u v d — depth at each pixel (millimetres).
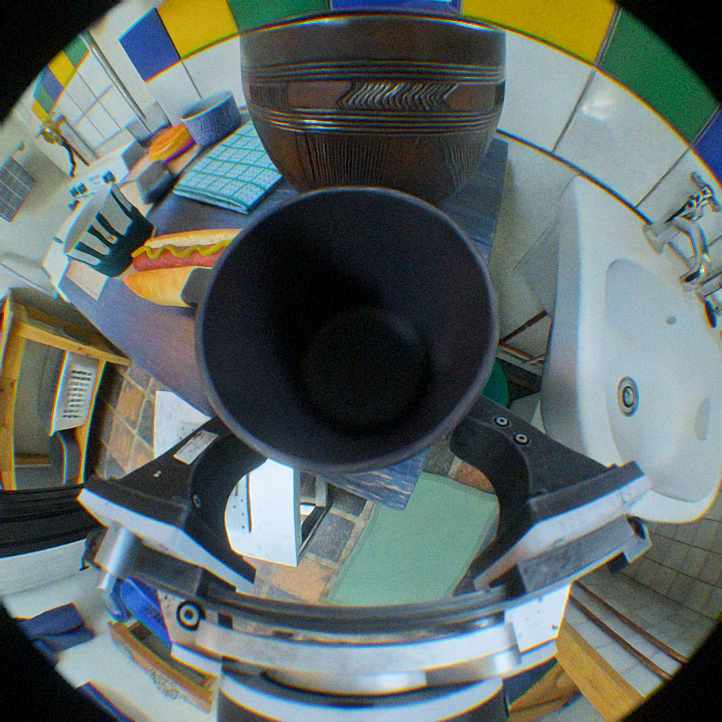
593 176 194
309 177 91
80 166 395
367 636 764
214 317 70
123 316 194
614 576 567
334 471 54
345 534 893
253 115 67
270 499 495
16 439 462
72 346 682
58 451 784
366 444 84
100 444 1022
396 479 152
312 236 90
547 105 144
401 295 132
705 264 86
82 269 225
